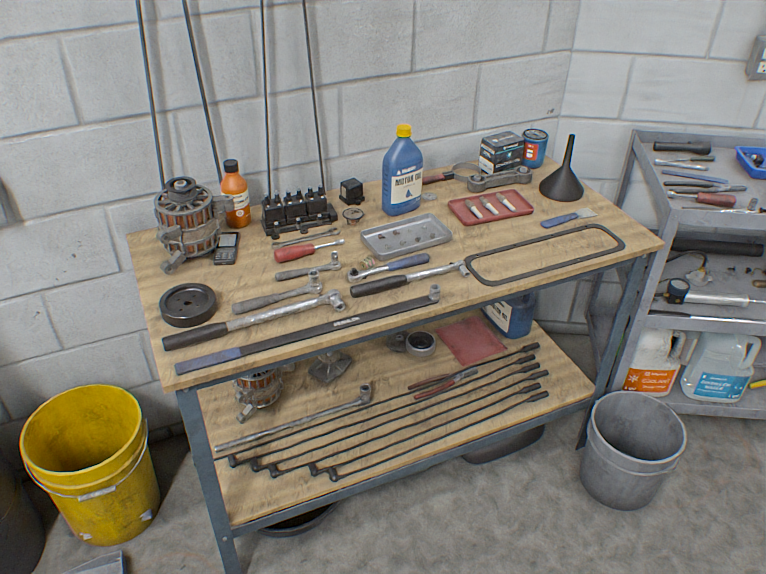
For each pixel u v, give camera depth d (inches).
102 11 51.57
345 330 52.03
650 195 82.68
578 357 94.59
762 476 78.35
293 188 68.57
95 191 59.98
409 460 68.00
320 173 68.84
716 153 75.57
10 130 53.83
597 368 85.49
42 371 68.86
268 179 64.73
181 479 77.68
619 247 61.24
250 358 49.47
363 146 69.08
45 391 70.49
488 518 74.01
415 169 63.04
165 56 55.61
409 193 64.31
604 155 80.00
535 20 68.54
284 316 53.29
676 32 70.11
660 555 70.33
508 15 66.88
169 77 56.77
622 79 73.98
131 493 67.58
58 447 70.95
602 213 66.16
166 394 77.87
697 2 67.96
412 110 68.93
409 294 55.65
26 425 65.57
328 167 68.81
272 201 62.12
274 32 58.24
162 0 52.93
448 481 77.90
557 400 74.54
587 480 76.06
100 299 66.76
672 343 89.62
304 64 61.14
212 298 53.27
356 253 60.26
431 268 57.18
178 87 57.60
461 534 72.41
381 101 66.81
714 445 82.11
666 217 63.67
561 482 77.83
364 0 59.87
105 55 53.57
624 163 79.18
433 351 78.87
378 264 58.96
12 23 49.40
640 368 78.70
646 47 71.47
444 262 59.29
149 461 70.52
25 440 64.71
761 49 68.35
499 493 76.62
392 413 72.89
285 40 59.07
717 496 76.18
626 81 74.11
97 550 70.23
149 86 54.74
